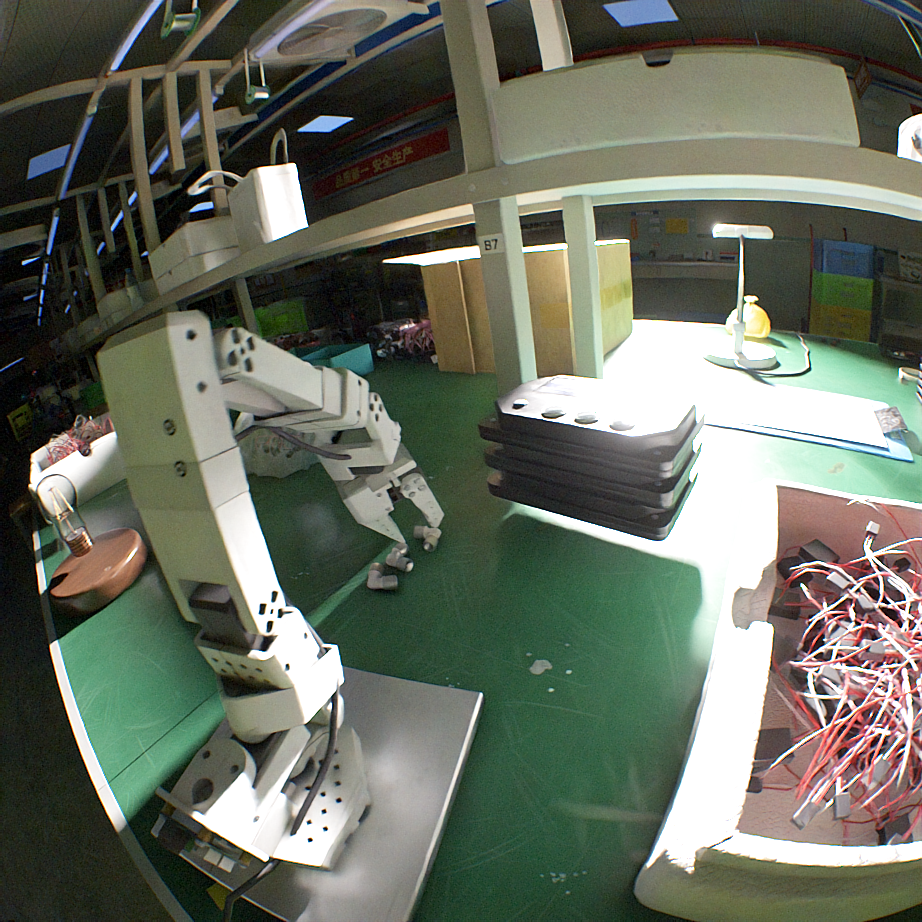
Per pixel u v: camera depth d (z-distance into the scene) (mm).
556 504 396
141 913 441
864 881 65
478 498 505
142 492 157
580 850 179
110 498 675
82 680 297
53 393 2316
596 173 362
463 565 406
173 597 406
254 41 862
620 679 274
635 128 306
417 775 220
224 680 204
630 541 399
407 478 353
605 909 147
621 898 151
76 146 855
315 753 222
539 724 255
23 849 369
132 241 1703
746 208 3460
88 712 264
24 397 7256
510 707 269
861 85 1642
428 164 5072
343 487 341
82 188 1351
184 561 167
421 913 155
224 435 159
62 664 311
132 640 349
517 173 402
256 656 176
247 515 170
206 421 149
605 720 249
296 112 3893
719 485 454
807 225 3189
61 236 4338
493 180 420
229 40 1885
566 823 195
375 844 183
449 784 214
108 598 398
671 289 4324
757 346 835
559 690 275
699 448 381
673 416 337
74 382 2706
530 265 768
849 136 209
